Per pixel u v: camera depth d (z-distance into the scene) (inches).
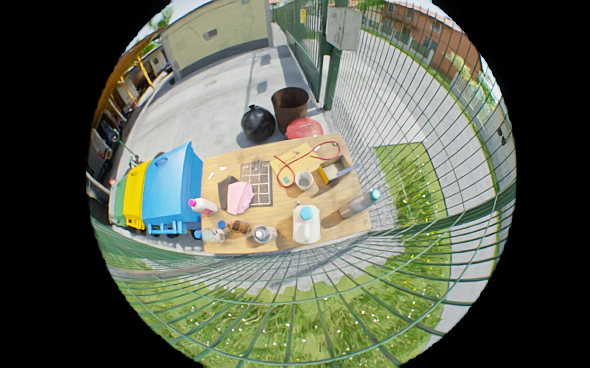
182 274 13.29
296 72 96.17
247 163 29.45
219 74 105.21
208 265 23.29
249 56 119.68
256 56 117.84
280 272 46.20
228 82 95.21
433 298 2.59
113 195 18.36
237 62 114.73
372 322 32.35
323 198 26.68
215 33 85.45
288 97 62.39
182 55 88.85
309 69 73.59
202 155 66.37
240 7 61.71
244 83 92.00
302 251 49.67
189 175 25.79
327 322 35.91
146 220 18.35
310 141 31.59
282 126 62.91
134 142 79.12
